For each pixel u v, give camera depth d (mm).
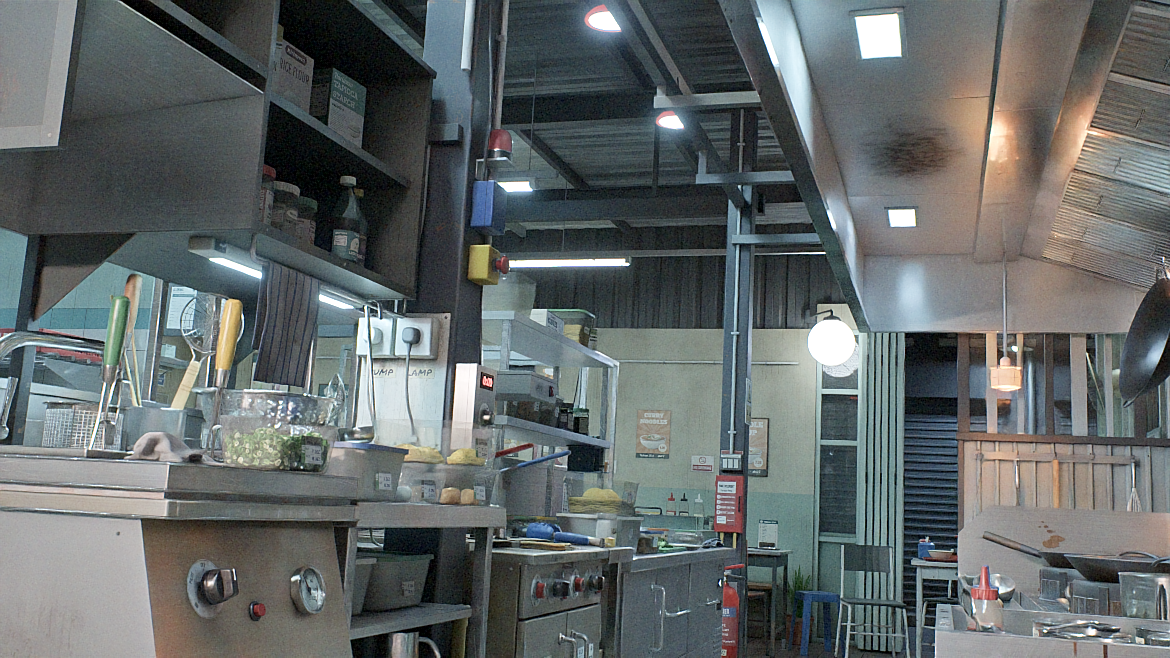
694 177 8698
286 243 2013
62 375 4850
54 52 1520
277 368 2004
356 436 2270
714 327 9941
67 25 1522
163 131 2000
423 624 2090
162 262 2238
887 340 9114
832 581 9299
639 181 8889
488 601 2325
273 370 1990
